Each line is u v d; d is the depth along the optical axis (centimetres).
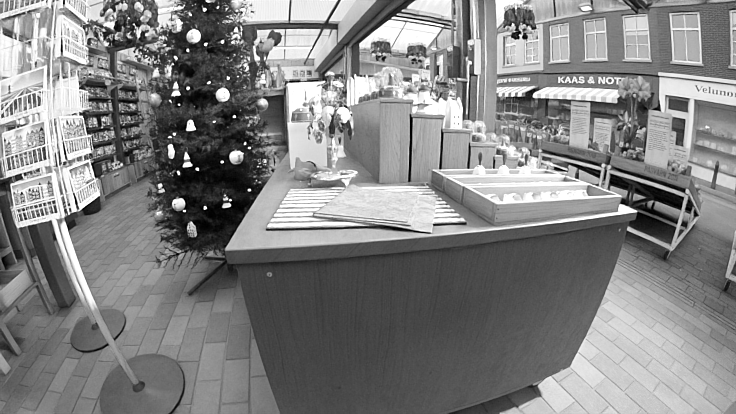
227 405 74.4
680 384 53.5
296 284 42.3
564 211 47.6
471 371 58.1
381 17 279.5
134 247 178.1
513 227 44.8
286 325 44.6
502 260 47.9
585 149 206.4
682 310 90.3
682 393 49.7
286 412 52.9
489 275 48.5
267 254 38.8
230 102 110.5
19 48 30.1
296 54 676.5
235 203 130.6
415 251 43.8
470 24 156.6
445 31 655.8
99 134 303.1
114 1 139.1
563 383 76.4
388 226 45.3
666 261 140.6
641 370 68.8
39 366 59.8
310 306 44.0
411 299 46.9
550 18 352.0
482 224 46.1
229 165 117.2
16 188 33.9
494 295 50.5
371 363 50.9
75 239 183.0
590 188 59.3
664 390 55.3
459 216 48.7
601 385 70.1
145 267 152.7
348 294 44.4
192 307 121.6
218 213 127.0
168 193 118.8
